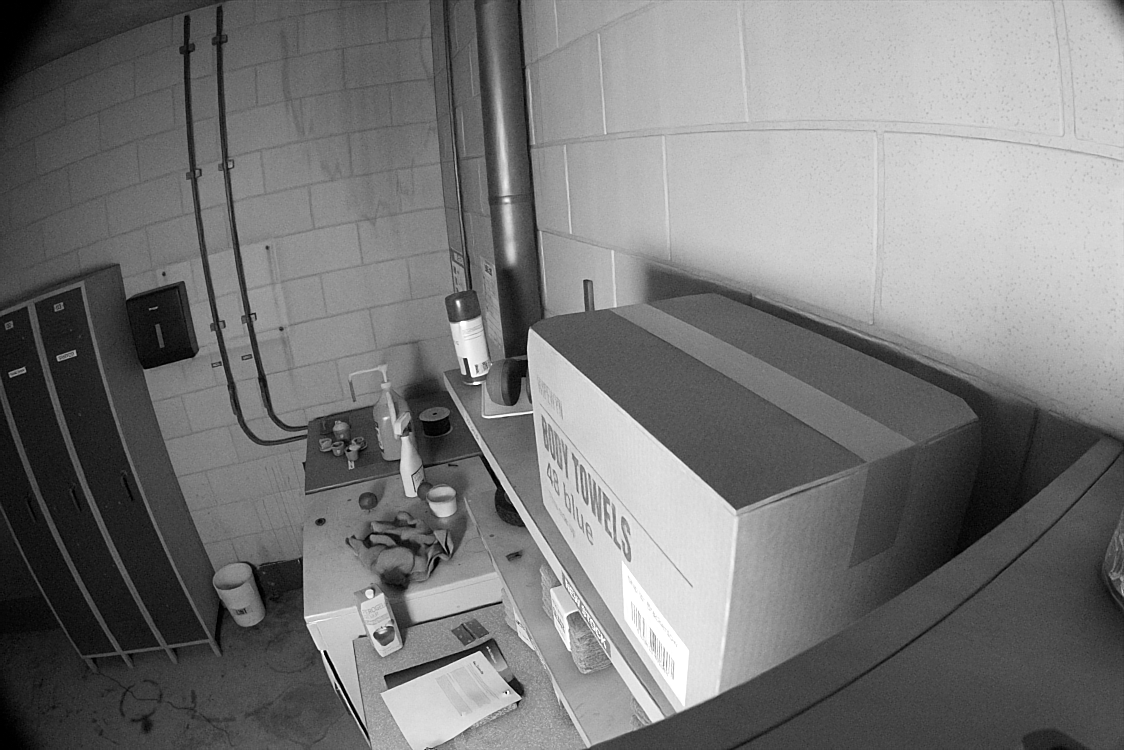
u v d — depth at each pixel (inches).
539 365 25.28
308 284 96.95
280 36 79.05
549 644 36.60
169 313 83.24
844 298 22.51
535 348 25.40
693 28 26.60
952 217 16.48
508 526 49.53
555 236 52.38
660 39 29.63
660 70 30.59
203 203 84.03
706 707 7.12
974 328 16.71
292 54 81.28
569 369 21.33
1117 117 9.50
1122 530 6.97
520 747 43.51
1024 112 12.49
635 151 35.67
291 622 104.73
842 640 7.88
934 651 7.24
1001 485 16.51
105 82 67.07
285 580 112.84
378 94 90.23
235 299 92.14
